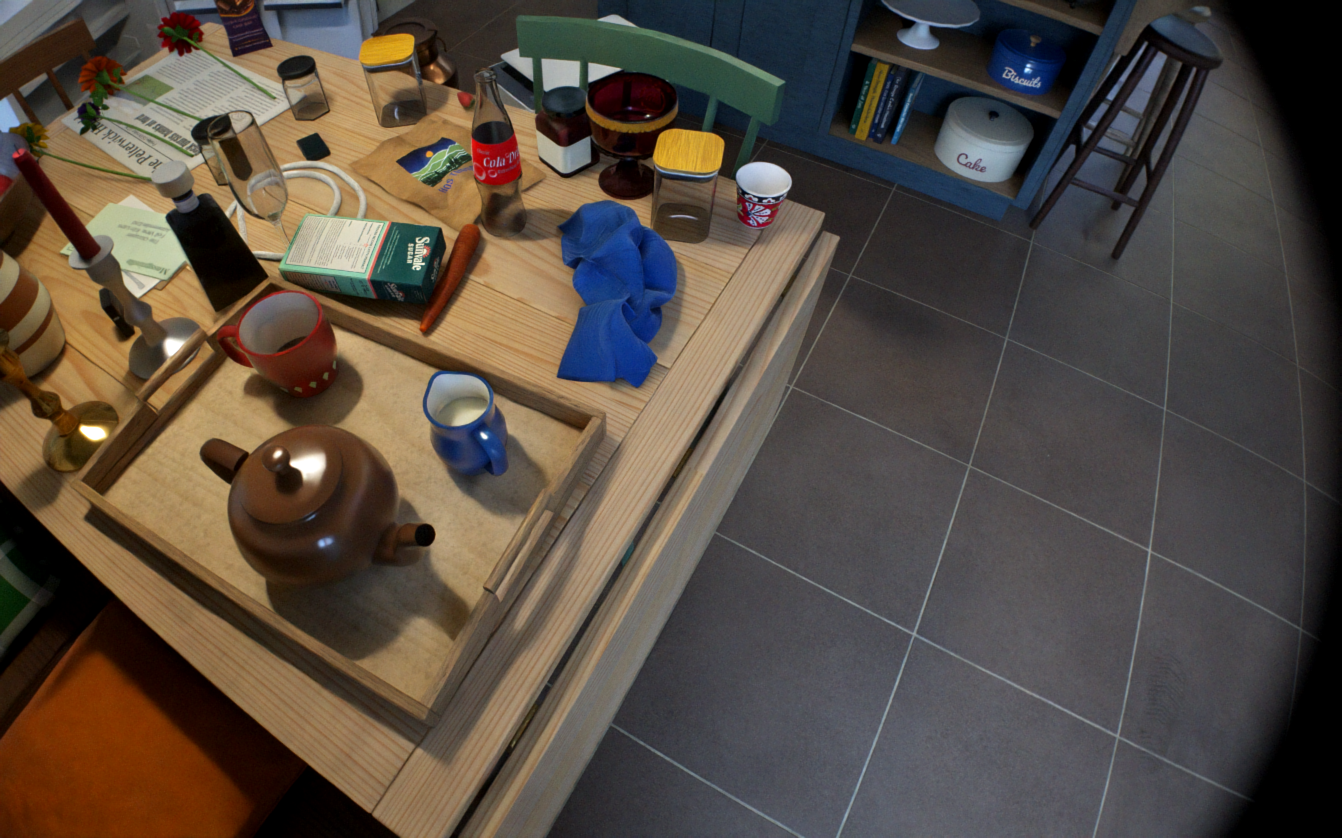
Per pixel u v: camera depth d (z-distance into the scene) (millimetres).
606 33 954
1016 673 1244
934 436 1551
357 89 1074
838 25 1745
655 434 688
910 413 1588
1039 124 1900
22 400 733
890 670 1261
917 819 1112
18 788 659
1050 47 1606
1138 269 1858
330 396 713
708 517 943
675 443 682
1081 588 1333
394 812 501
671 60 942
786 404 1611
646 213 879
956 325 1740
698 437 1253
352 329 759
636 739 1209
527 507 635
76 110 1101
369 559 555
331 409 704
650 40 936
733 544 1414
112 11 1692
